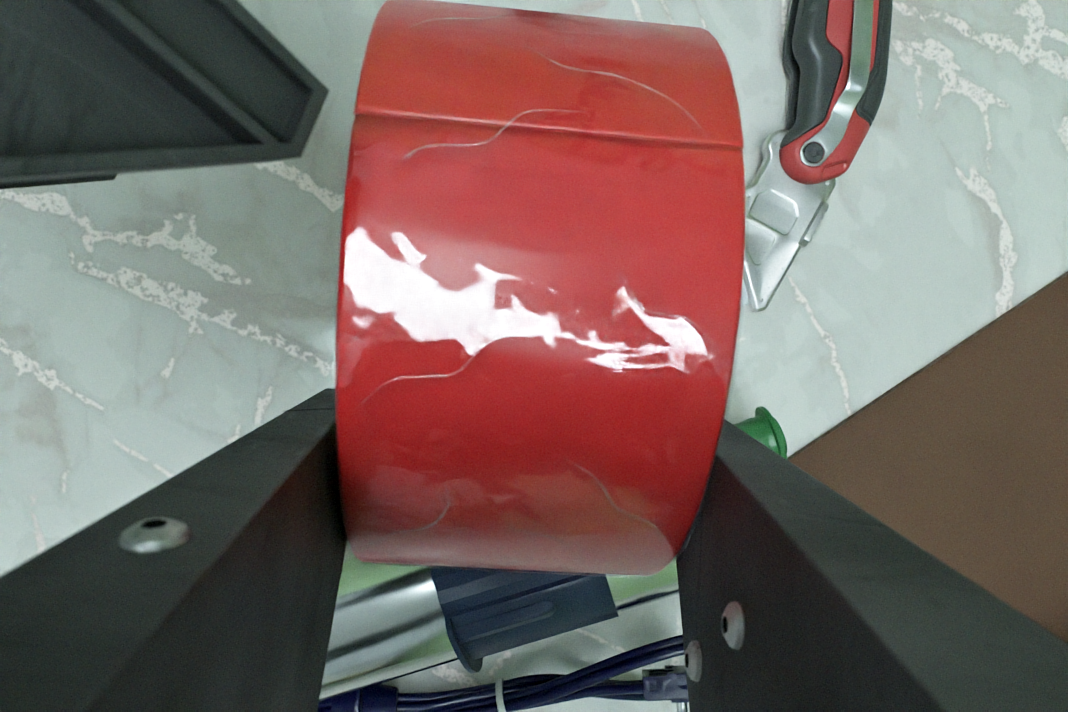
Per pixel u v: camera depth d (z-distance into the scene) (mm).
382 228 103
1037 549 301
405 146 105
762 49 283
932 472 296
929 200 292
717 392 109
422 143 105
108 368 274
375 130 105
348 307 103
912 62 288
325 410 123
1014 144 293
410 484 114
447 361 105
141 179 271
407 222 103
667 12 280
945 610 70
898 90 288
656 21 280
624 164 107
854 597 71
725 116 111
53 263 271
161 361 275
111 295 273
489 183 105
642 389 108
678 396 108
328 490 115
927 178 291
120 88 74
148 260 273
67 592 63
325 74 273
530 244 104
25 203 269
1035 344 295
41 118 69
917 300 294
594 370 107
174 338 275
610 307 105
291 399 280
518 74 111
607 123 109
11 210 268
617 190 106
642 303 105
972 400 295
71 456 275
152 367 275
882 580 75
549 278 104
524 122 107
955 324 296
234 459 98
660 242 105
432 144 105
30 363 272
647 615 295
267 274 276
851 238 291
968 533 298
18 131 68
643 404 109
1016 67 291
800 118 269
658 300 106
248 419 279
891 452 294
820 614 75
